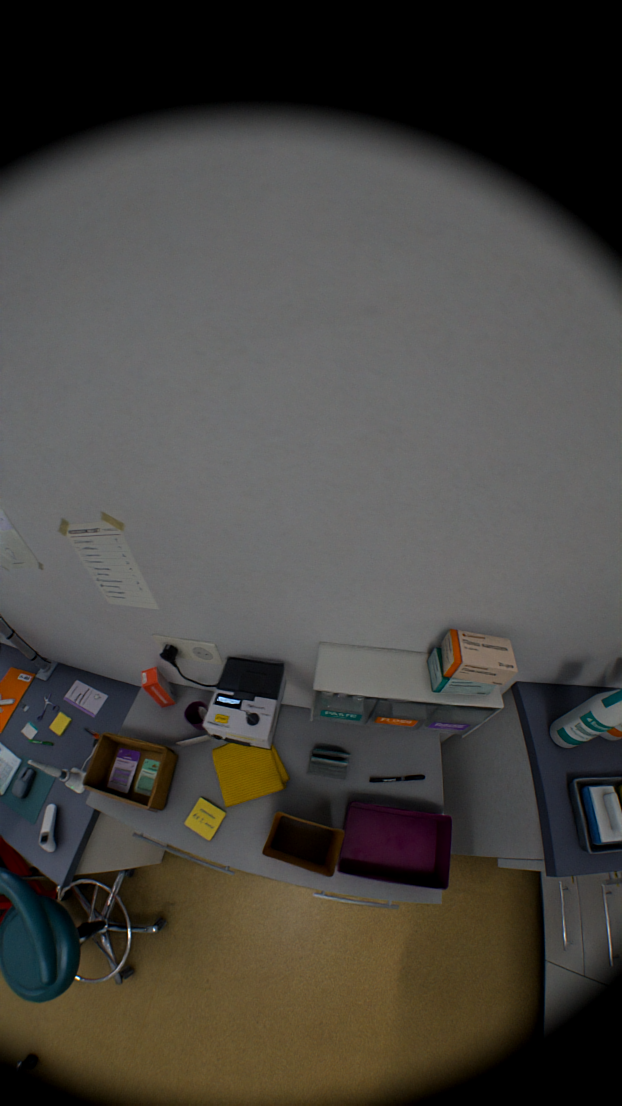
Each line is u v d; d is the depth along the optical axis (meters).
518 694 0.412
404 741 0.610
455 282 0.113
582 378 0.118
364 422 0.222
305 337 0.179
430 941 0.675
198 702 0.714
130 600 0.552
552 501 0.203
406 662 0.433
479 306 0.119
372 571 0.352
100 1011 0.565
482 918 0.675
